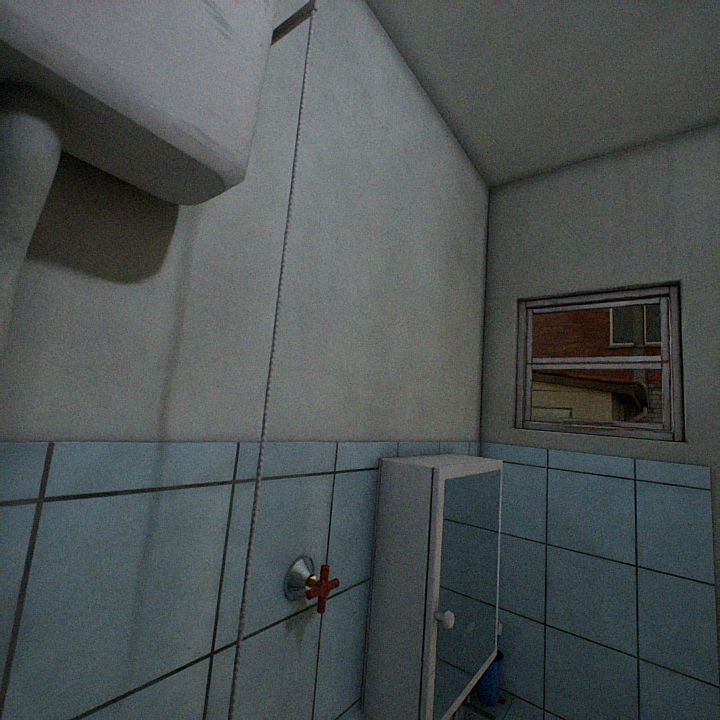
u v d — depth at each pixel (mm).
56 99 279
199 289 475
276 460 556
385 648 687
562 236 1169
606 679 933
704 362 927
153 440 428
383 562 717
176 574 437
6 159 264
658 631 892
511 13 769
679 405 965
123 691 392
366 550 723
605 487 996
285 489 568
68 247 369
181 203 410
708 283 947
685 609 871
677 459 927
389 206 825
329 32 680
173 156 332
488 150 1155
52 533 348
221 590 482
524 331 1219
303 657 590
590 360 1107
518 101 973
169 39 303
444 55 869
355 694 689
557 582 1025
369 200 767
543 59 858
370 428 754
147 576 412
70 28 252
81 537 366
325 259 660
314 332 635
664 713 864
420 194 938
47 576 345
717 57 821
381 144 805
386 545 719
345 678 668
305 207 624
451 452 1033
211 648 469
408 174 893
